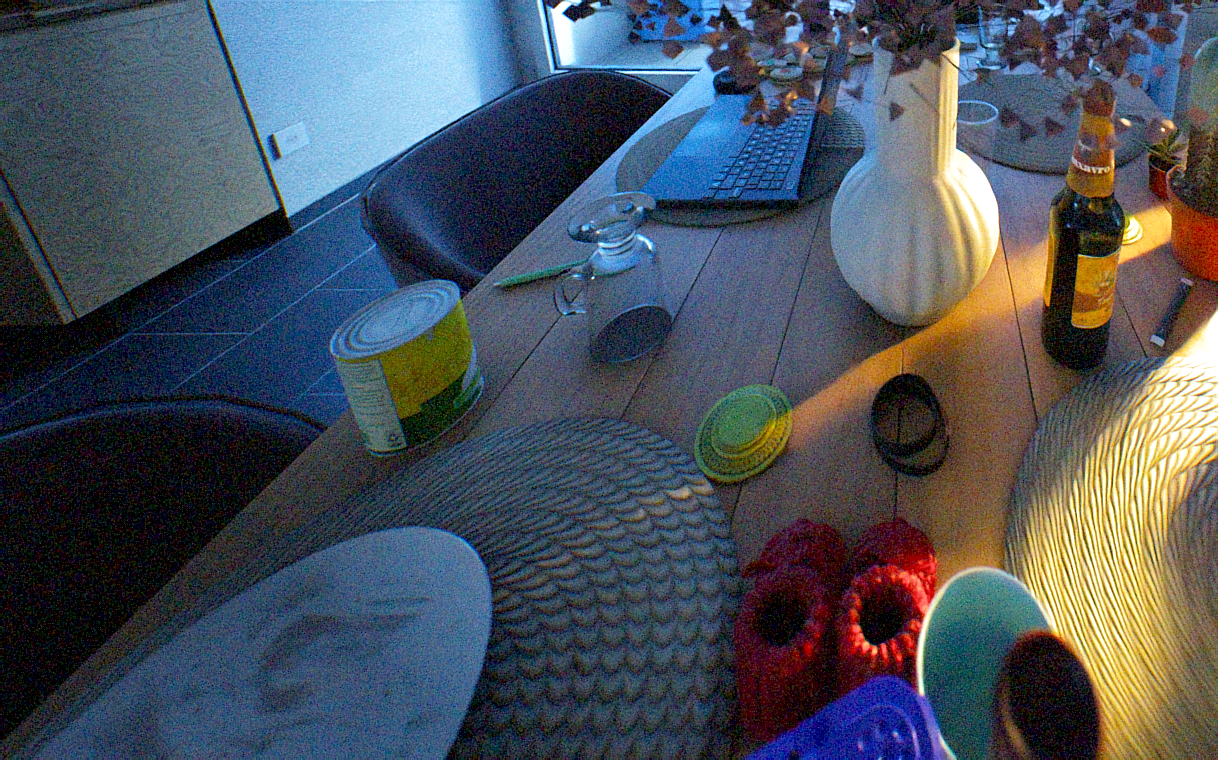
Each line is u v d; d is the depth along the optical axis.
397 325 0.429
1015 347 0.531
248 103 1.621
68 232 1.281
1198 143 0.625
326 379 1.265
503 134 0.912
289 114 1.726
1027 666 0.137
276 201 1.693
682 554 0.368
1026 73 1.196
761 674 0.276
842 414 0.465
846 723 0.225
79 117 1.296
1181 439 0.446
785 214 0.718
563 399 0.473
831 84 0.766
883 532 0.367
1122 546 0.376
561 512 0.390
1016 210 0.735
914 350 0.526
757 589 0.306
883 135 0.519
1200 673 0.319
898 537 0.359
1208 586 0.357
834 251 0.544
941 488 0.412
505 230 0.873
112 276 1.352
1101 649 0.327
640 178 0.785
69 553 0.414
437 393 0.436
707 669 0.316
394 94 2.068
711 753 0.287
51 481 0.412
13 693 0.393
